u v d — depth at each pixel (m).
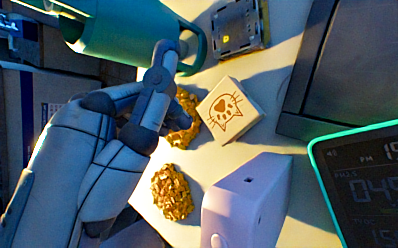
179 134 0.286
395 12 0.140
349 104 0.159
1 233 0.078
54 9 0.144
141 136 0.090
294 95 0.186
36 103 1.751
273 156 0.188
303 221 0.200
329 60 0.165
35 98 1.733
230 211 0.098
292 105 0.188
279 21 0.201
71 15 0.154
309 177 0.194
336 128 0.167
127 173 0.087
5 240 0.075
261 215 0.103
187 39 0.269
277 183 0.133
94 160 0.084
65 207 0.077
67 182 0.078
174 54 0.104
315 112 0.174
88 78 2.180
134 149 0.090
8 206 0.085
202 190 0.286
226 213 0.099
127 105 0.102
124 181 0.086
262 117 0.213
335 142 0.142
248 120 0.200
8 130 1.665
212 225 0.105
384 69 0.145
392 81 0.143
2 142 1.641
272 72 0.209
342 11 0.158
